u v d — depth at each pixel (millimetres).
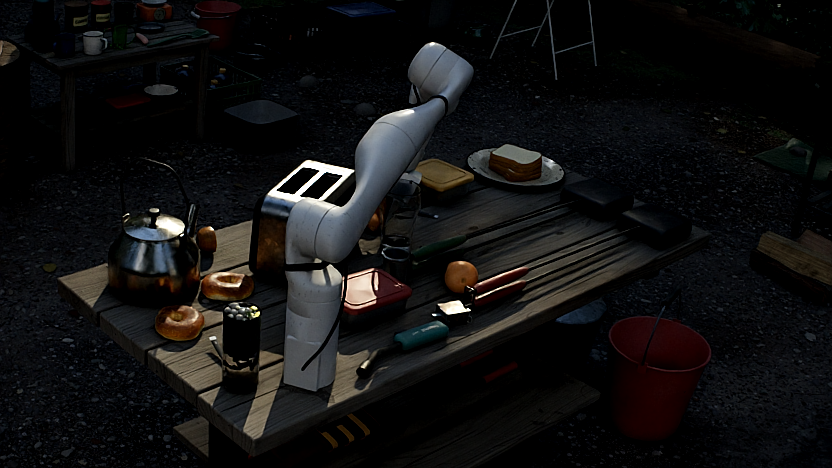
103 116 4568
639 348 3309
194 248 2147
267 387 1915
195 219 2233
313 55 6107
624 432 3178
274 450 2352
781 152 5550
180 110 4745
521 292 2330
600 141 5385
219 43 5952
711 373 3552
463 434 2568
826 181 5217
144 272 2066
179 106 4758
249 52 5869
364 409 2563
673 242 2622
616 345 3255
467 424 2606
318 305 1852
